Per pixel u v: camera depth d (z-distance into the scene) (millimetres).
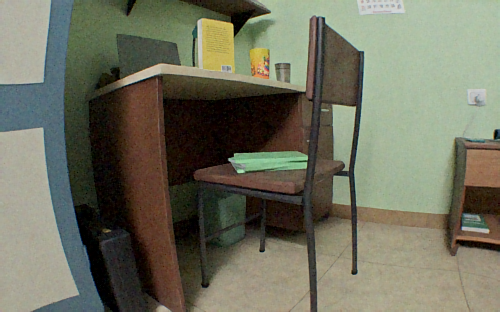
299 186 671
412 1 1099
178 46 1354
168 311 785
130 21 1107
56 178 506
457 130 1082
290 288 920
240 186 769
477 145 747
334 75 682
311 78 594
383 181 1412
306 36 1581
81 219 781
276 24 1696
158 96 656
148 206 747
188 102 1381
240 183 759
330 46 635
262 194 724
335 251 1178
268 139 1354
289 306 809
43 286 450
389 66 1294
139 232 812
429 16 1058
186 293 904
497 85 905
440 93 1122
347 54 746
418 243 1093
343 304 774
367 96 1409
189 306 823
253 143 1414
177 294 734
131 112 744
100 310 573
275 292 902
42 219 470
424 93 1188
